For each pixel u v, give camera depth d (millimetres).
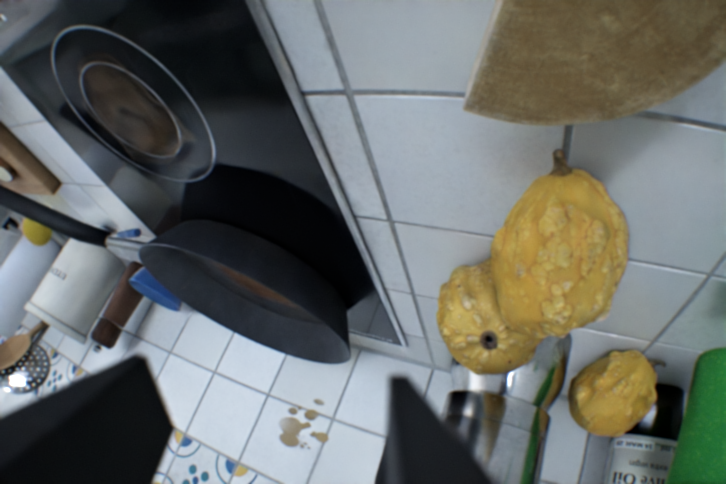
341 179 245
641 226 181
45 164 412
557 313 148
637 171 156
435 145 194
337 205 261
